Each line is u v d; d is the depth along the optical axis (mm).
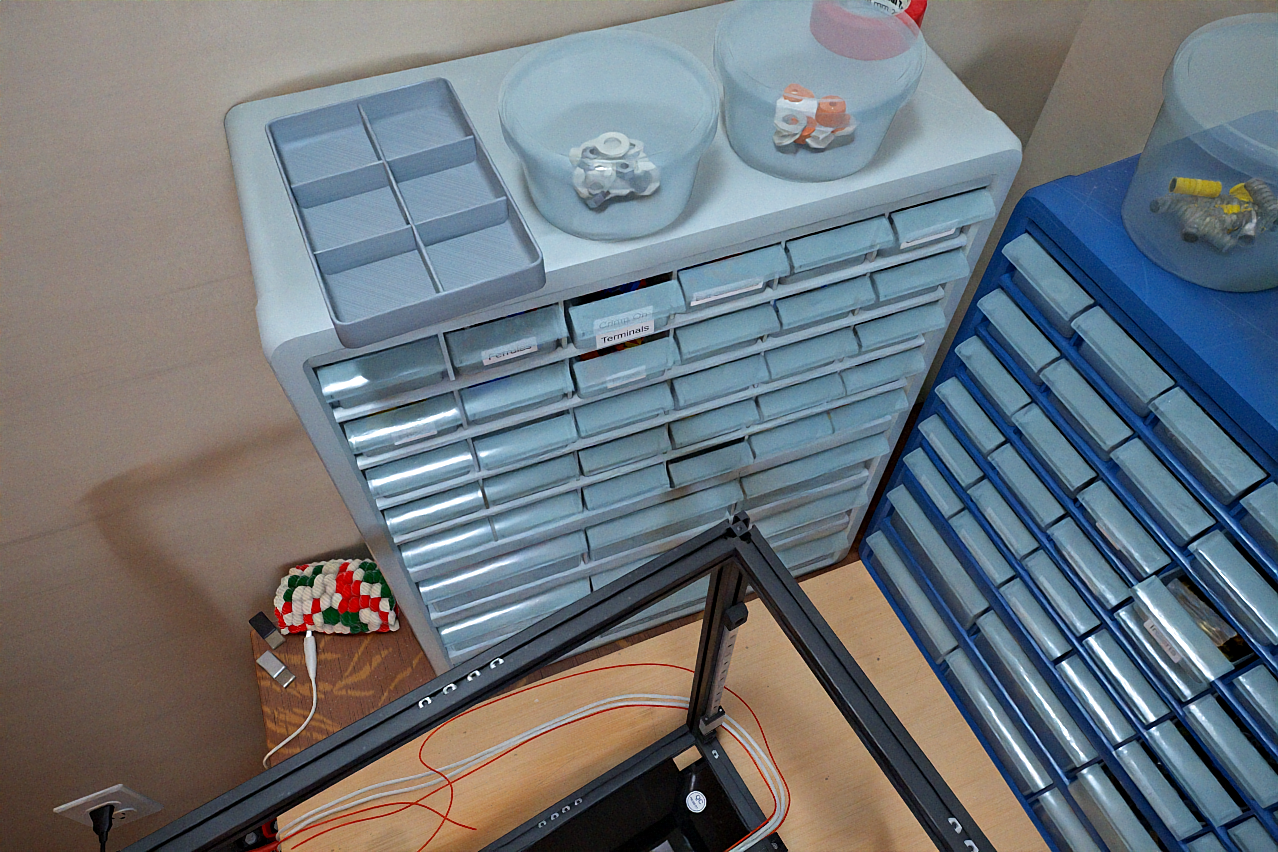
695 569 431
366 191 419
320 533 790
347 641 785
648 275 423
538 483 552
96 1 404
